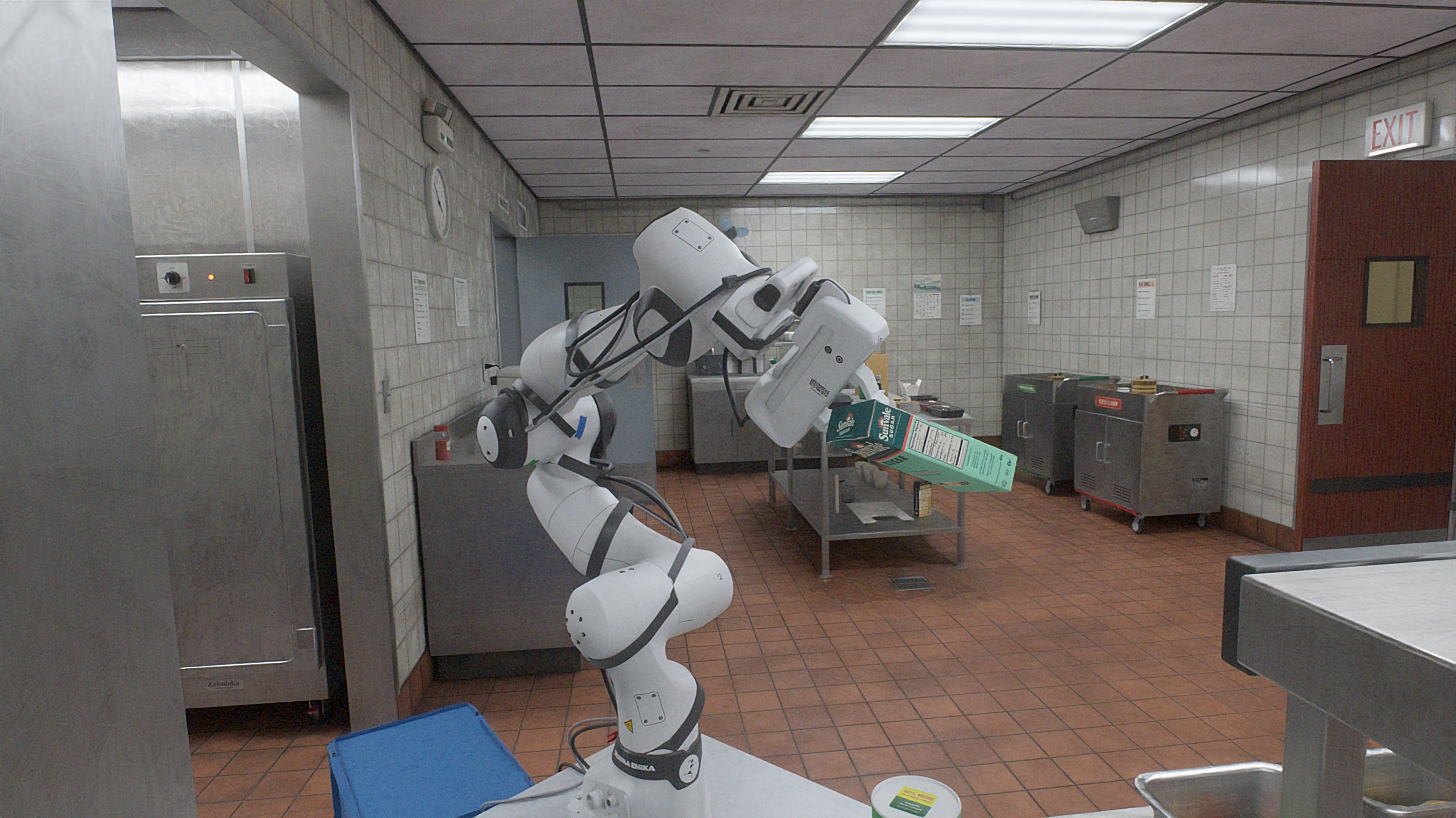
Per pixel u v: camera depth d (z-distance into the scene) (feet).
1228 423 16.890
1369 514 11.659
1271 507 15.794
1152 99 14.936
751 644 11.855
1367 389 11.436
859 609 13.141
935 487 22.132
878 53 11.948
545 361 3.659
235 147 10.966
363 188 8.972
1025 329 25.722
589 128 16.113
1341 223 11.114
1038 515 18.804
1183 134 17.899
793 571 15.197
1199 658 10.916
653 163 19.917
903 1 9.946
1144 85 13.964
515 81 12.807
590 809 3.867
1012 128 17.089
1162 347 18.958
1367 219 11.153
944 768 8.472
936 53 12.005
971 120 16.426
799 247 26.272
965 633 12.030
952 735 9.132
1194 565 14.842
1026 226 25.368
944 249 26.829
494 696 10.402
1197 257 17.628
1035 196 24.712
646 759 3.556
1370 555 1.473
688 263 2.794
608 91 13.540
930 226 26.691
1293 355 15.106
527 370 3.827
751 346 2.790
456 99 13.698
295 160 11.071
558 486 3.946
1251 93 14.646
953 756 8.697
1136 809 2.883
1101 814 2.862
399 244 10.270
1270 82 13.919
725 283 2.718
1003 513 19.085
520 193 21.408
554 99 13.925
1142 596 13.336
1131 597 13.306
